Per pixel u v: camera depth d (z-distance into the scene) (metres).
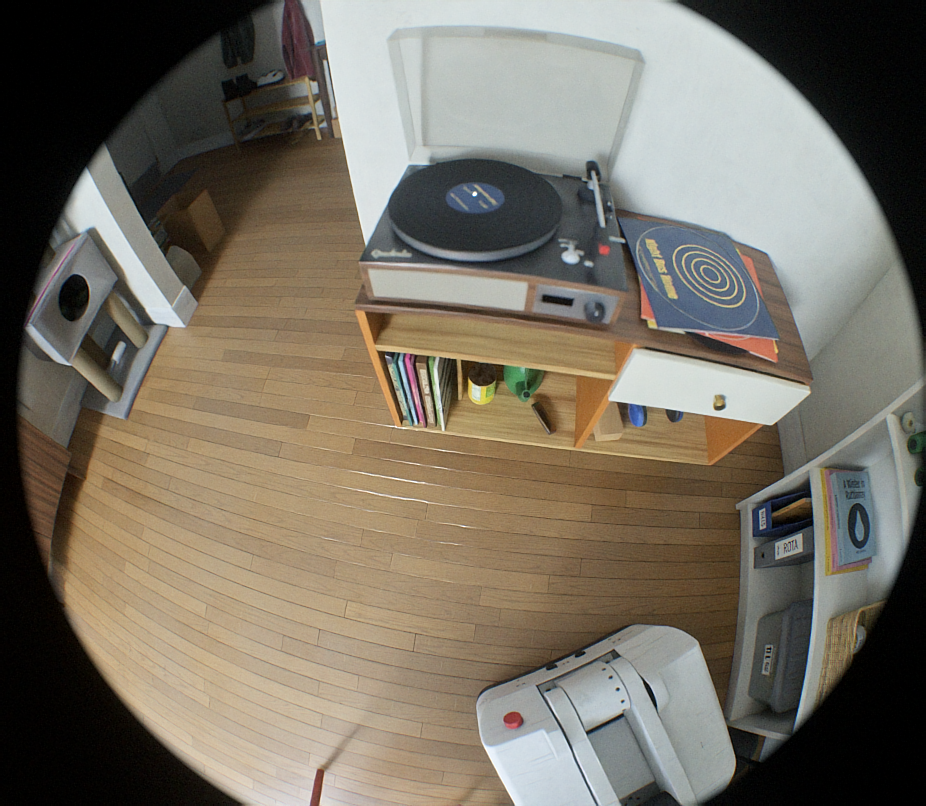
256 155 2.318
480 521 1.204
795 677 0.678
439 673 0.994
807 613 0.767
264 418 1.348
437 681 0.982
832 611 0.630
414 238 0.591
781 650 0.737
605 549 1.161
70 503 1.133
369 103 0.681
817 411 1.091
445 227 0.603
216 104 2.106
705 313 0.680
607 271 0.600
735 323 0.674
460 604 1.091
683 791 0.467
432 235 0.594
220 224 1.780
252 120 2.331
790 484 0.943
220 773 0.727
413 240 0.598
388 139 0.771
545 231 0.602
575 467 1.281
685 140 0.641
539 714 0.674
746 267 0.766
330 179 2.040
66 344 0.933
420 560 1.149
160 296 1.362
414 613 1.076
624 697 0.651
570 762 0.582
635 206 0.842
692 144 0.644
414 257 0.607
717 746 0.554
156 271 1.272
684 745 0.572
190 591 1.050
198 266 1.683
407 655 1.017
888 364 0.705
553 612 1.079
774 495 1.039
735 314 0.685
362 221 1.009
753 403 0.738
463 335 0.818
